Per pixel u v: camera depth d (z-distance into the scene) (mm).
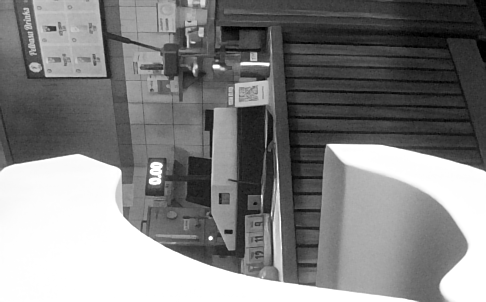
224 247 5285
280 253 2106
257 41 3084
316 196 2239
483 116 2491
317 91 2559
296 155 2349
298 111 2479
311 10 2838
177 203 5341
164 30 4712
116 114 5396
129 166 5771
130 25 4849
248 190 2651
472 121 2473
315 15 2806
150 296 81
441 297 83
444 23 2816
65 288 82
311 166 2320
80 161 140
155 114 5398
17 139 5566
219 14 2807
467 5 2905
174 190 5622
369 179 128
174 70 3019
